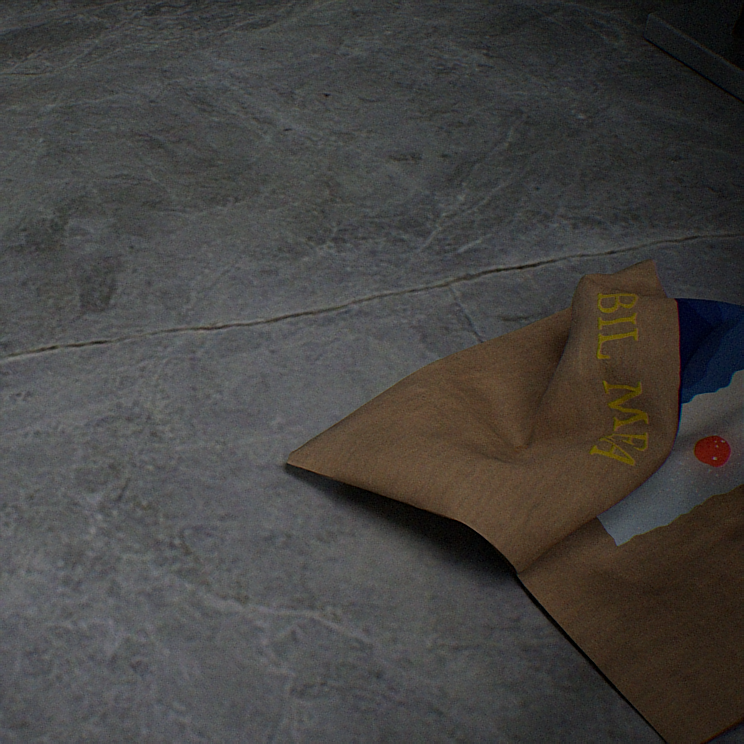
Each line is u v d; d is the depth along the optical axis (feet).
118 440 2.005
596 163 2.528
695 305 1.880
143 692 1.684
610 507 1.783
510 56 2.817
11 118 2.654
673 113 2.653
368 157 2.547
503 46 2.848
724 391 1.930
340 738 1.634
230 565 1.831
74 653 1.727
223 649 1.730
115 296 2.250
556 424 1.904
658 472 1.875
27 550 1.852
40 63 2.808
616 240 2.354
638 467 1.784
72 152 2.565
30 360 2.135
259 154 2.556
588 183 2.481
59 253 2.337
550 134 2.601
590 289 1.967
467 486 1.750
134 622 1.762
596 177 2.494
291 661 1.716
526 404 2.048
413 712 1.660
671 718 1.633
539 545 1.743
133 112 2.667
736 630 1.713
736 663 1.675
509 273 2.289
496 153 2.554
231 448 1.992
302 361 2.130
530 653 1.723
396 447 1.842
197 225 2.393
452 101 2.690
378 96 2.705
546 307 2.223
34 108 2.680
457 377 2.062
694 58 2.755
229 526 1.881
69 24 2.928
